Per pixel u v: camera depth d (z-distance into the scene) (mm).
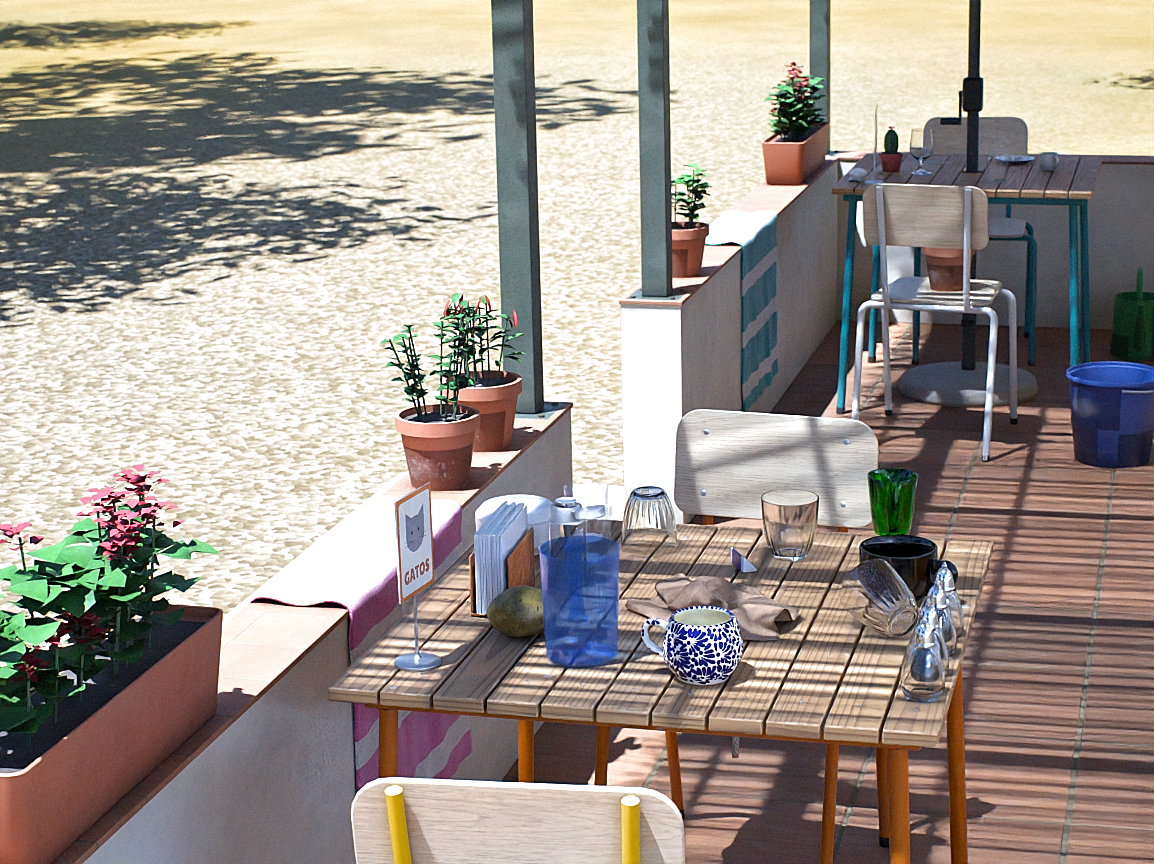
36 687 2792
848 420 3925
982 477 6470
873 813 4267
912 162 7514
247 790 3212
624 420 5997
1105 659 5031
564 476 4824
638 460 6015
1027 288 8145
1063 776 4413
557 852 2467
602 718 2861
